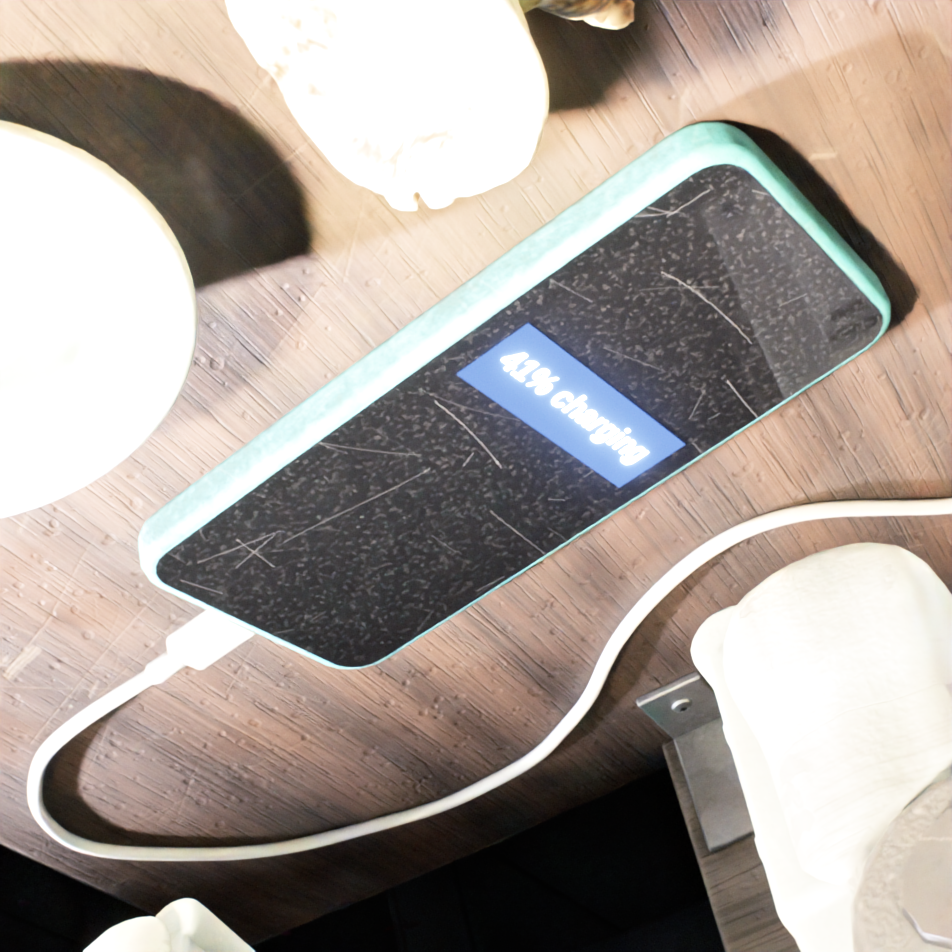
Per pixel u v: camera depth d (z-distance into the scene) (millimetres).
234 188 290
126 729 419
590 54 283
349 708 433
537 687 445
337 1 246
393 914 721
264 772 450
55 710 405
